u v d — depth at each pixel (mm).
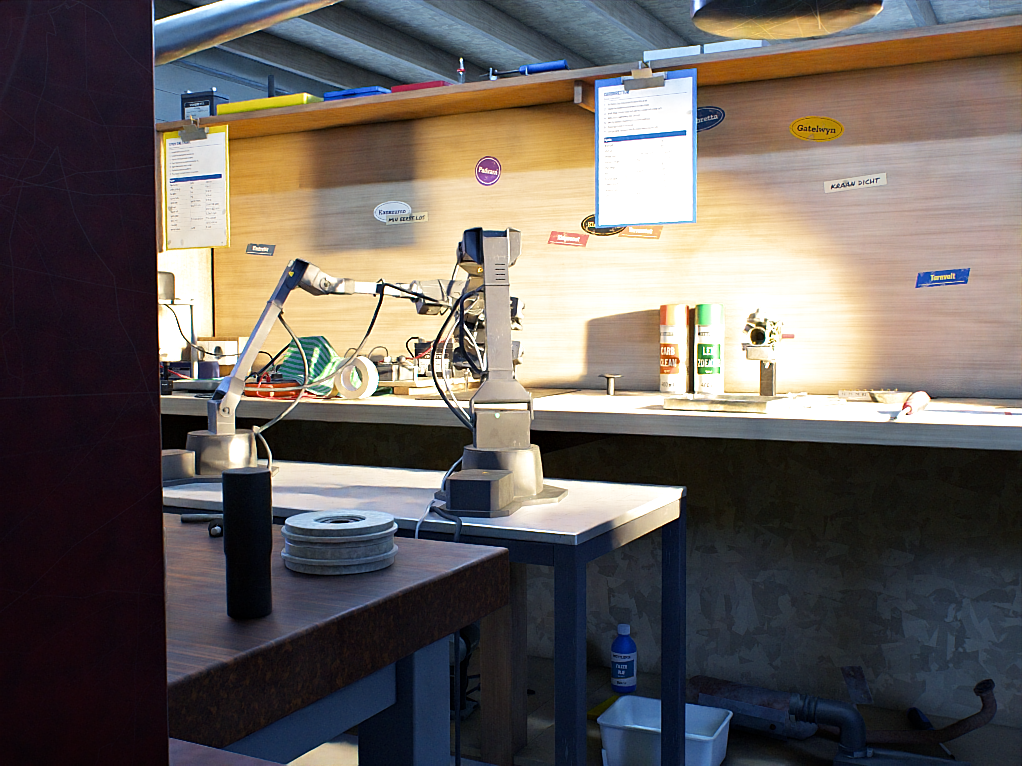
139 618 291
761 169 2382
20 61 254
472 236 1781
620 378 2560
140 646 292
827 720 1865
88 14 272
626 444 2561
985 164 2172
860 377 2305
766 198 2380
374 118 2786
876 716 2261
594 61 6027
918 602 2271
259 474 542
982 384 2194
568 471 2635
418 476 1988
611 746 1995
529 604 2702
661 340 2425
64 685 269
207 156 2828
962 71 2183
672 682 1837
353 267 2902
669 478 2515
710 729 2066
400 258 2831
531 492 1698
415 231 2806
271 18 524
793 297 2363
